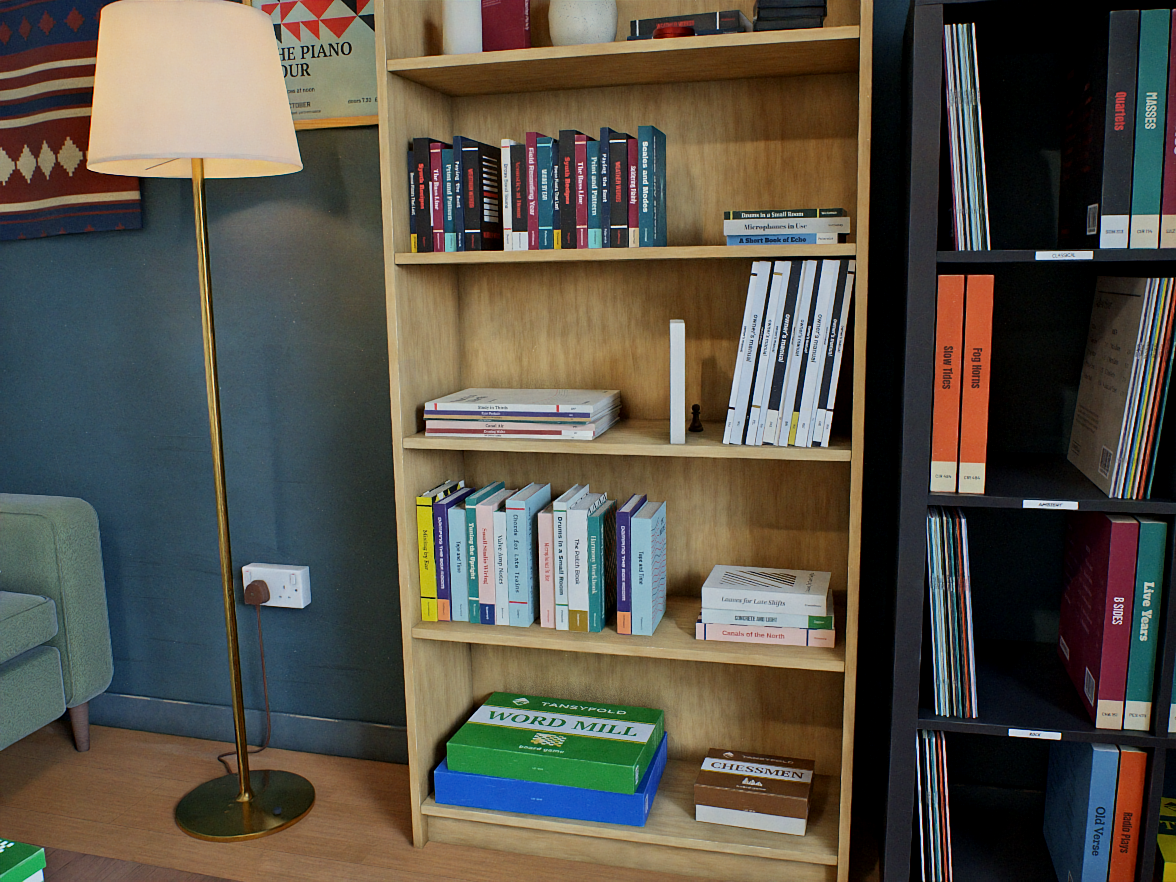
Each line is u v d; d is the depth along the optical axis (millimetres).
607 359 1985
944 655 1551
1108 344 1568
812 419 1637
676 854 1830
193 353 2253
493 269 2015
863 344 1576
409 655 1870
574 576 1815
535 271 1994
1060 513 1842
